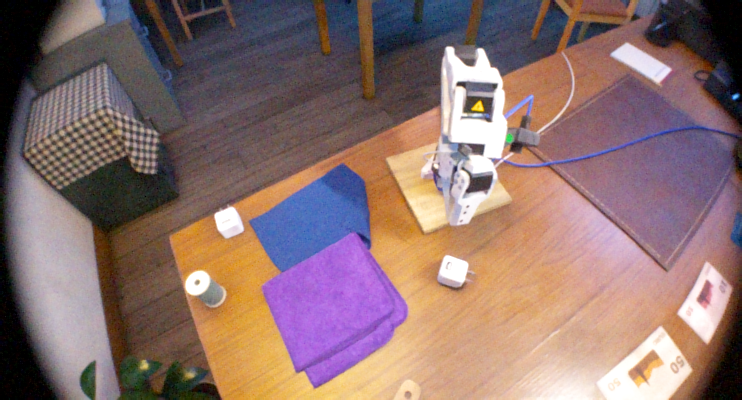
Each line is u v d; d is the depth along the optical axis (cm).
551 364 39.7
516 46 241.8
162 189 158.9
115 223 155.3
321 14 212.5
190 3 299.1
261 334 42.5
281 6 283.8
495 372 39.5
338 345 40.8
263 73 226.4
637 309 43.0
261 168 178.0
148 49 173.6
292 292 44.6
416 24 260.0
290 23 265.3
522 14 271.2
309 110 203.5
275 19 270.3
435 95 209.6
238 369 40.0
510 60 231.2
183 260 48.5
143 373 70.1
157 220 160.4
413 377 39.4
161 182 155.8
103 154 128.3
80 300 110.6
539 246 48.9
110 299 130.8
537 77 72.1
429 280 46.3
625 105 66.5
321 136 190.7
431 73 222.6
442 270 43.8
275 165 179.0
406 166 56.7
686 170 56.4
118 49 148.5
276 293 44.6
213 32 262.8
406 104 205.1
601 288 45.0
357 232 49.7
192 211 163.1
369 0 159.0
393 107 203.8
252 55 239.9
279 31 258.4
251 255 48.9
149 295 138.5
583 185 54.7
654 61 76.2
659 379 37.1
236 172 176.8
